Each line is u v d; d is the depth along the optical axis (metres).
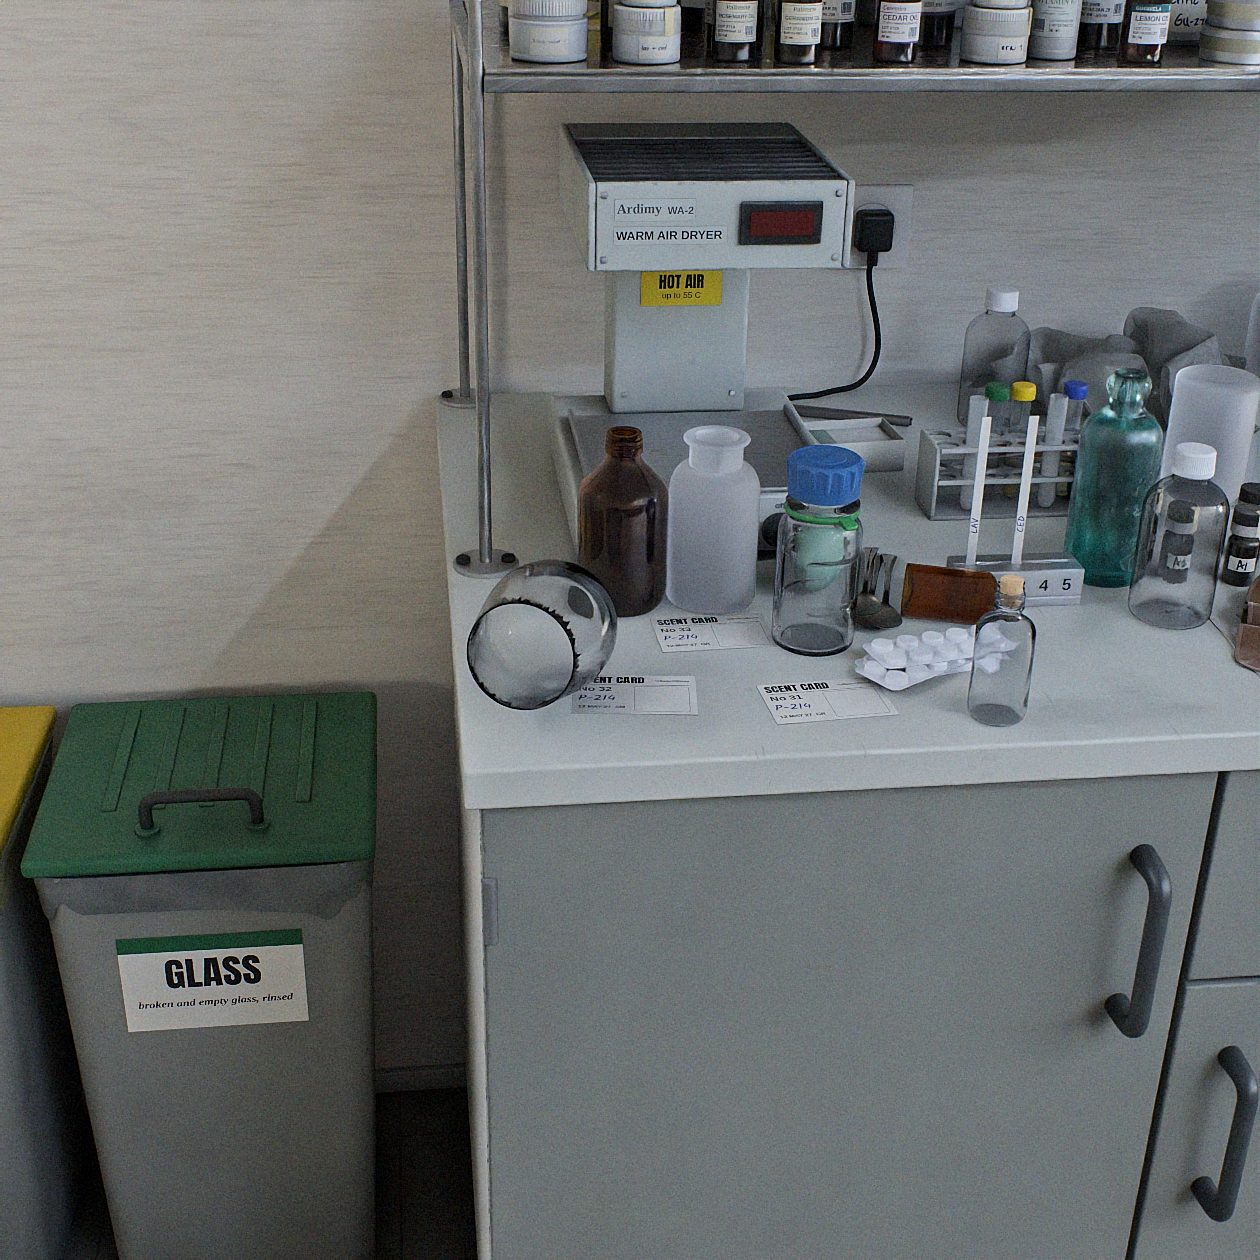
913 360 1.838
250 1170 1.782
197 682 1.897
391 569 1.868
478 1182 1.614
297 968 1.670
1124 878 1.226
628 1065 1.243
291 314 1.734
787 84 1.252
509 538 1.443
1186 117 1.761
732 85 1.247
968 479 1.481
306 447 1.797
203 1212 1.801
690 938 1.201
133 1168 1.762
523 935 1.183
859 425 1.636
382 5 1.619
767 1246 1.338
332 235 1.706
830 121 1.718
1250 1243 1.403
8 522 1.792
